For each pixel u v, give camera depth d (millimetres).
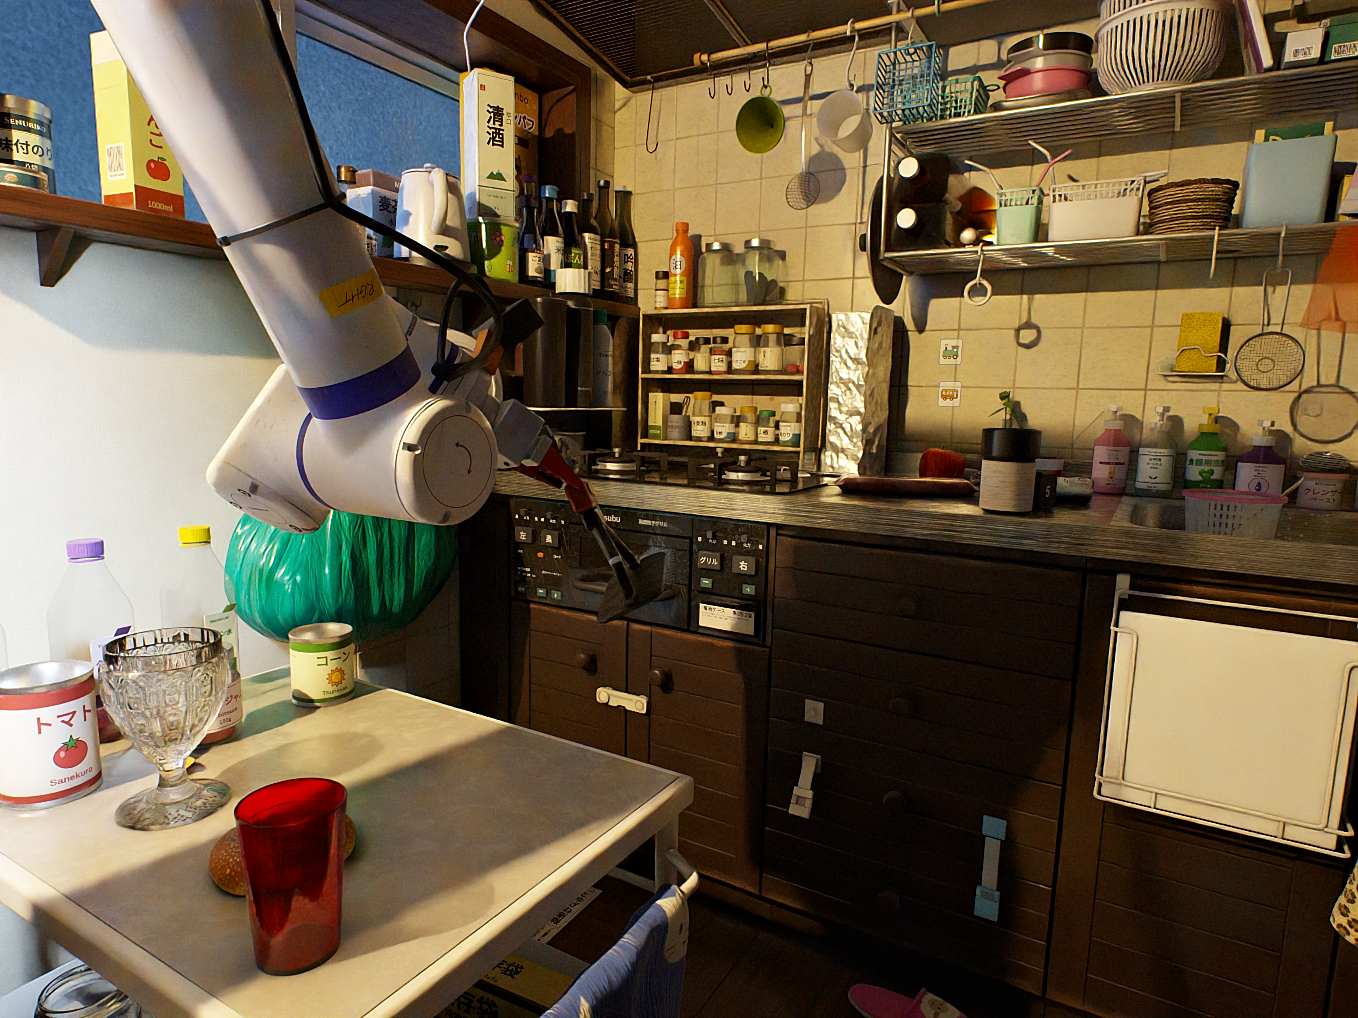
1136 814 1160
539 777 788
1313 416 1461
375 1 1564
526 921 591
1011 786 1240
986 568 1223
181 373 1254
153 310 1212
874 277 1627
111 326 1166
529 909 594
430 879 620
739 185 1970
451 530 1486
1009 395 1661
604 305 2006
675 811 772
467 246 1636
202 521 1303
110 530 1190
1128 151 1559
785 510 1354
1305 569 1008
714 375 1925
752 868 1491
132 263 1181
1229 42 1463
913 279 1788
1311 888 1061
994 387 1730
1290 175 1265
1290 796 1011
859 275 1847
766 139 1647
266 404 686
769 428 1895
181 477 1269
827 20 1814
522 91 1945
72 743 718
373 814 712
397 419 596
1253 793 1031
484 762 817
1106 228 1415
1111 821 1178
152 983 511
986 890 1267
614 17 1983
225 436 1322
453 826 696
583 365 1813
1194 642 1044
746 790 1479
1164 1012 1170
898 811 1298
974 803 1272
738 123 1637
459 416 619
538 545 1662
